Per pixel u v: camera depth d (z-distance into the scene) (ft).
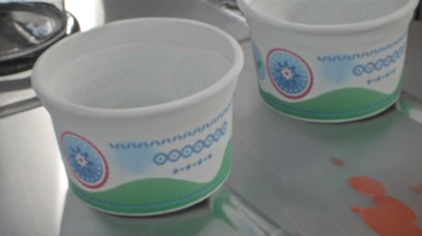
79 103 1.332
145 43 1.346
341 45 1.347
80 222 1.216
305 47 1.363
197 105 1.160
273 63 1.410
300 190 1.270
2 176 1.311
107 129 1.151
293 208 1.235
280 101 1.436
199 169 1.213
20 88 1.534
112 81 1.355
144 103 1.377
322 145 1.368
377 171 1.306
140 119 1.142
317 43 1.349
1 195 1.271
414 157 1.335
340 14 1.560
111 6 1.814
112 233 1.195
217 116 1.202
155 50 1.347
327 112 1.410
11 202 1.256
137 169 1.183
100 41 1.334
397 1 1.482
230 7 1.777
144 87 1.368
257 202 1.248
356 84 1.389
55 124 1.216
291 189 1.273
